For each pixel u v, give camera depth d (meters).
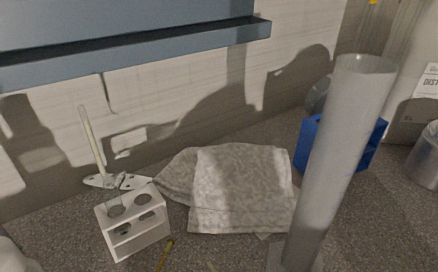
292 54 0.666
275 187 0.459
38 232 0.395
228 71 0.575
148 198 0.449
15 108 0.381
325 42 0.718
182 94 0.537
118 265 0.354
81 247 0.375
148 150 0.560
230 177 0.436
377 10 0.769
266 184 0.458
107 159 0.513
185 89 0.535
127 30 0.403
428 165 0.452
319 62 0.749
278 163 0.478
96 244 0.379
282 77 0.689
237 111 0.657
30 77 0.313
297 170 0.507
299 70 0.715
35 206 0.477
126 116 0.490
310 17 0.635
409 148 0.565
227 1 0.474
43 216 0.418
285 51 0.645
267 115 0.735
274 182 0.462
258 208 0.426
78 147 0.467
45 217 0.417
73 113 0.432
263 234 0.392
